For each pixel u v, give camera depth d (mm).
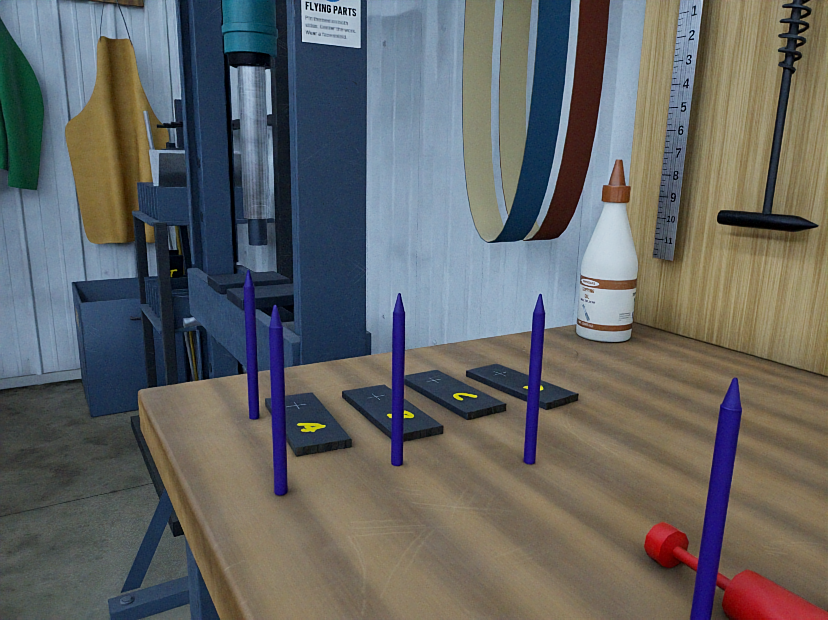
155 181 1837
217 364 1527
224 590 315
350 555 328
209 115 1399
